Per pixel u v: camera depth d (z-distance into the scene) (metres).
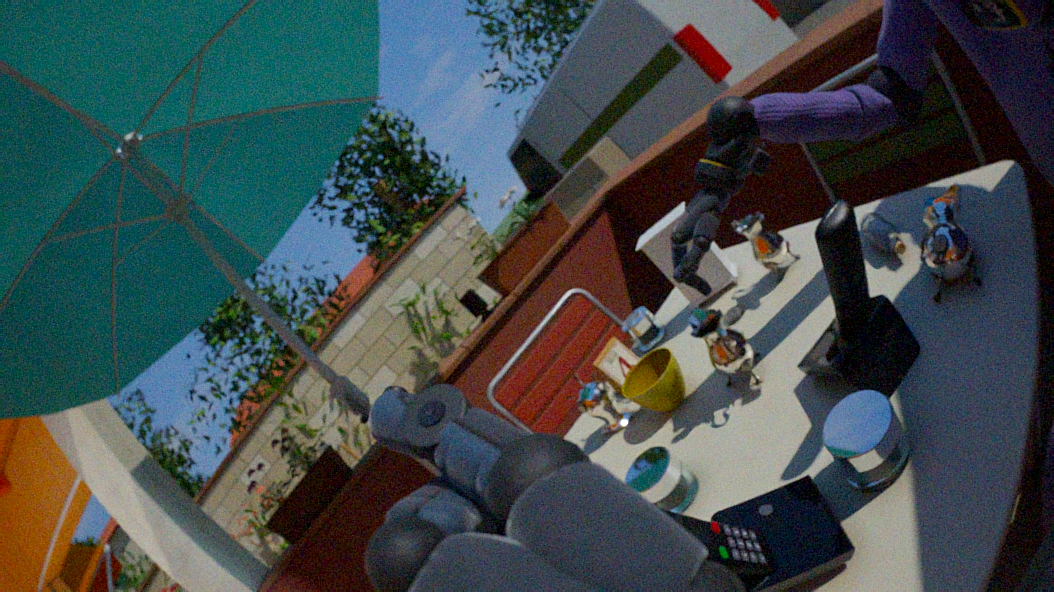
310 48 1.229
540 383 1.306
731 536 0.292
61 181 0.708
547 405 1.912
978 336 0.264
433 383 1.775
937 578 0.174
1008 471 0.169
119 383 1.413
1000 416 0.202
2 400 0.607
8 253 0.552
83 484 1.264
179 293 1.603
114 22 0.480
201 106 1.169
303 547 1.560
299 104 1.570
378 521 1.668
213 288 1.830
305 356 1.203
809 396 0.433
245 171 1.596
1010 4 0.103
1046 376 0.515
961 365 0.268
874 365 0.340
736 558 0.268
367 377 4.065
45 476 1.123
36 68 0.365
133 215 1.209
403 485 1.712
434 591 0.059
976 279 0.281
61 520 1.121
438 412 0.097
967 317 0.287
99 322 1.175
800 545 0.273
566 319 1.363
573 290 1.386
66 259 0.885
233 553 1.559
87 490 1.328
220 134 1.371
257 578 1.549
